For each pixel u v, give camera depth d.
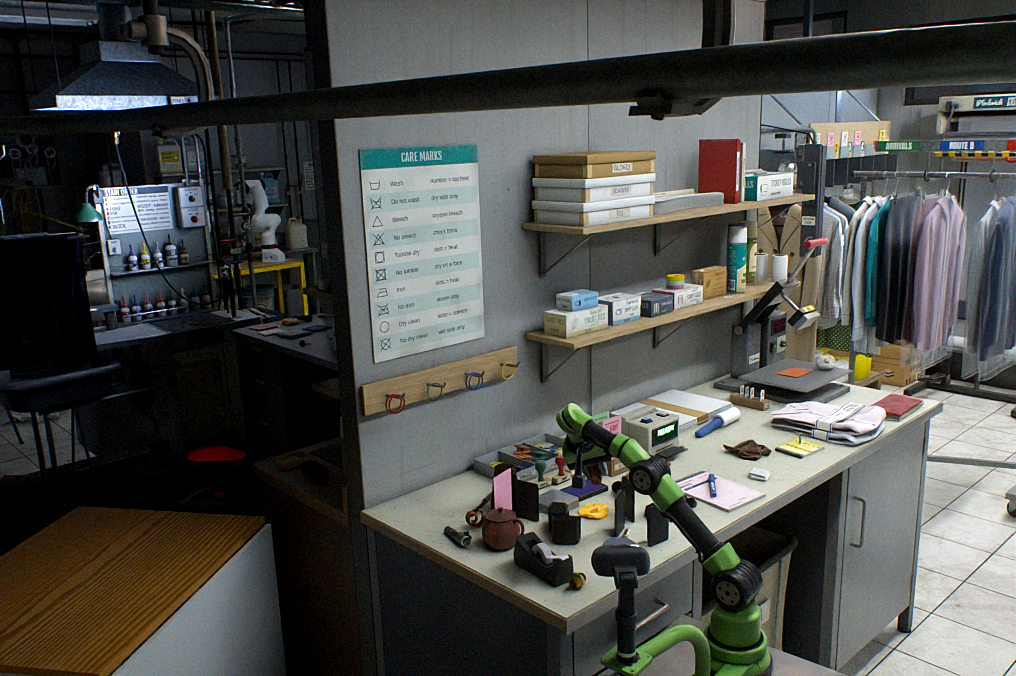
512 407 2.612
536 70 0.694
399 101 0.825
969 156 5.281
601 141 2.702
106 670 1.830
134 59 4.114
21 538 4.208
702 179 2.986
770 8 6.766
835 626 2.738
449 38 2.242
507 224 2.482
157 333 4.361
